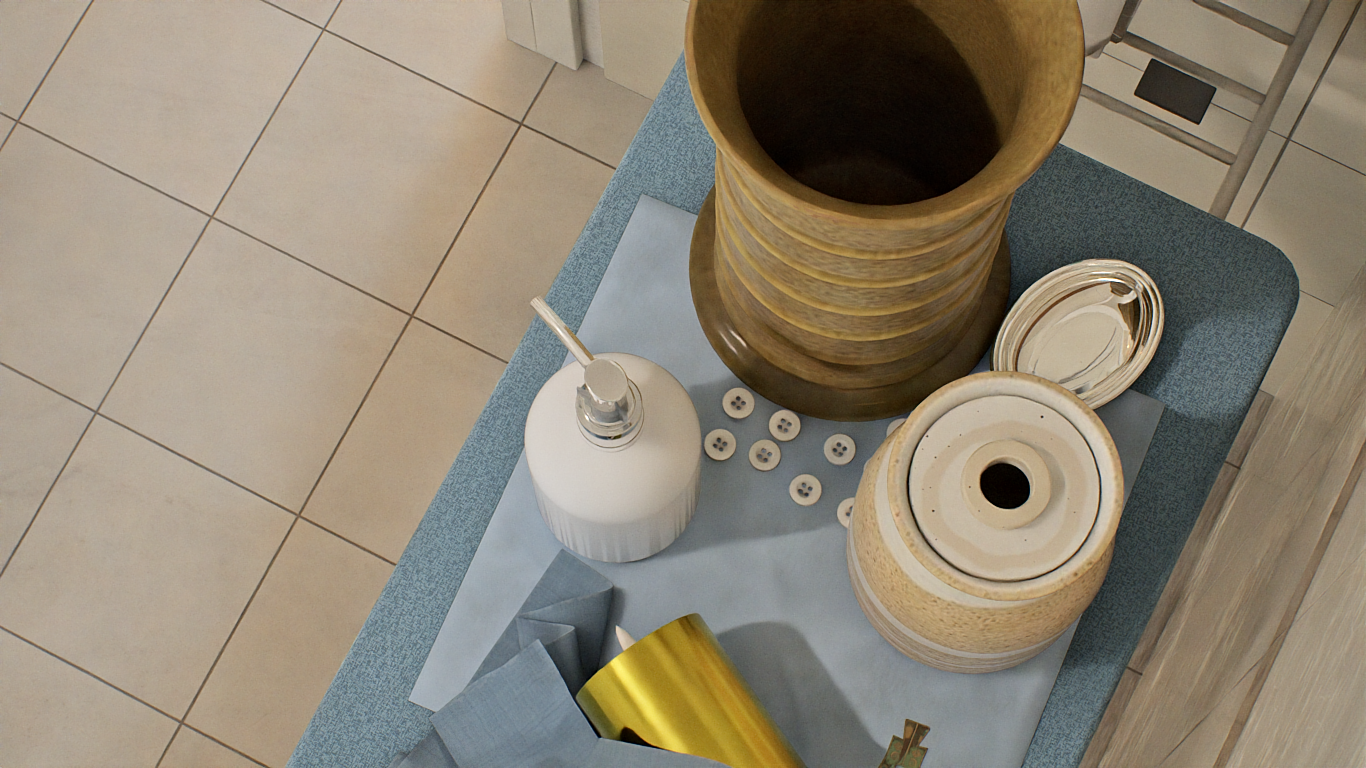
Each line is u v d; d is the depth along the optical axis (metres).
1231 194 1.578
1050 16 1.271
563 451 1.397
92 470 2.467
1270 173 2.084
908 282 1.352
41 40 2.581
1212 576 2.128
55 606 2.433
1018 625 1.383
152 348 2.498
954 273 1.381
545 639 1.478
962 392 1.360
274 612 2.431
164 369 2.493
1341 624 1.157
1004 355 1.522
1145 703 2.180
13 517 2.455
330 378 2.490
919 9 1.368
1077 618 1.425
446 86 2.568
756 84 1.393
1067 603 1.386
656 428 1.398
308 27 2.584
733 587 1.498
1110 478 1.350
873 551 1.397
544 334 1.538
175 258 2.522
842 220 1.232
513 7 2.501
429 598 1.497
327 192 2.539
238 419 2.480
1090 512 1.350
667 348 1.535
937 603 1.379
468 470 1.517
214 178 2.543
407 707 1.481
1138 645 2.424
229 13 2.588
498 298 2.511
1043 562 1.342
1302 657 1.242
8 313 2.507
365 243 2.525
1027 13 1.284
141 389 2.487
